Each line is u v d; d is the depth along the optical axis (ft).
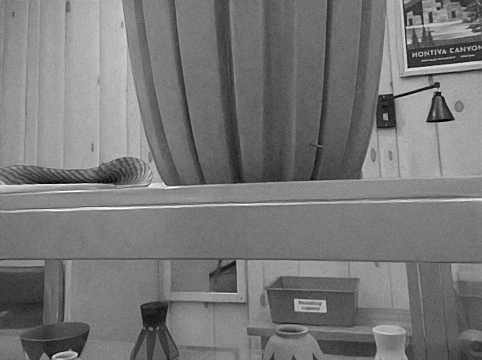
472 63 6.946
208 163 0.905
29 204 0.733
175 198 0.665
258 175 0.889
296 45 0.865
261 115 0.865
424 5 7.238
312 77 0.875
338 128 0.912
